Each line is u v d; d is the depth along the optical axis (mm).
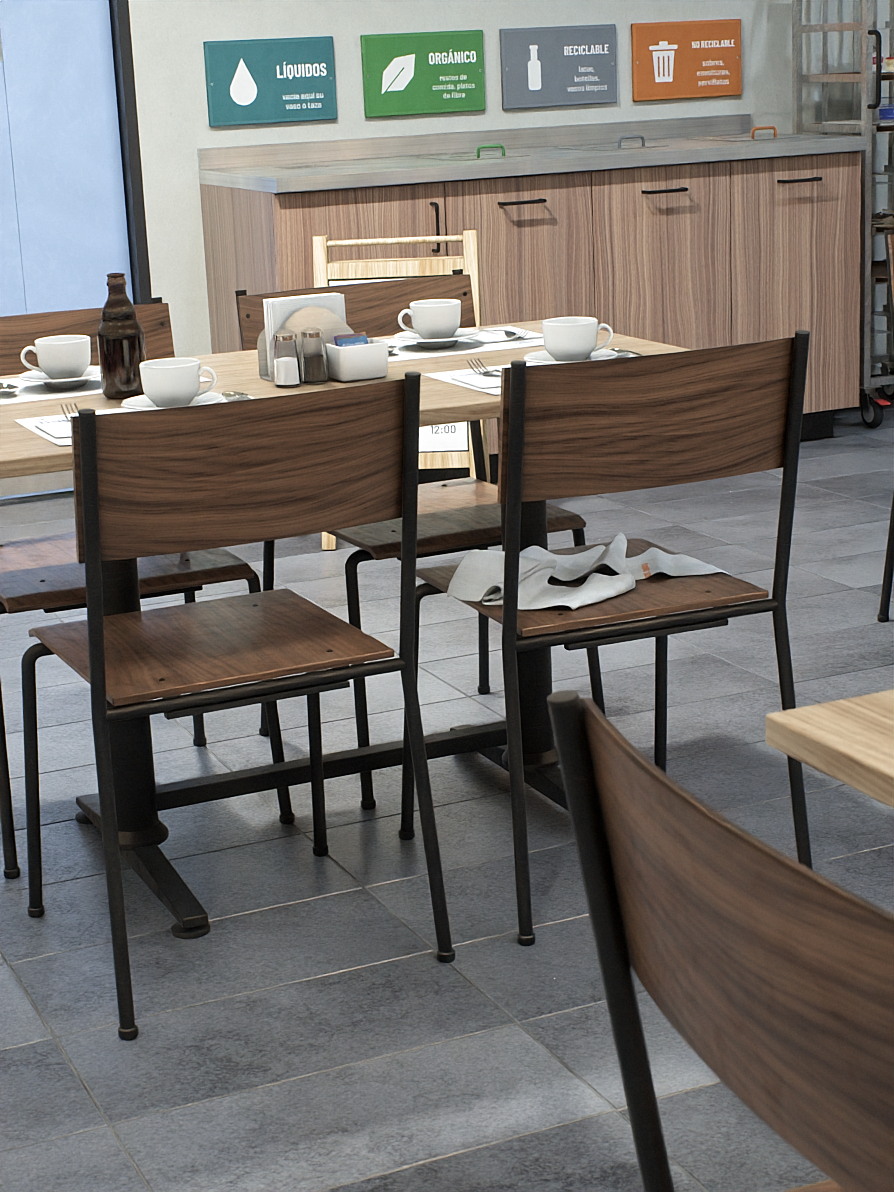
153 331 3710
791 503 3038
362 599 4913
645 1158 1463
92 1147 2494
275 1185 2393
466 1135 2483
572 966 2922
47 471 2751
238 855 3381
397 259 5420
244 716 4087
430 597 4904
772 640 4435
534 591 3123
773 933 1128
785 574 3082
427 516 3678
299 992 2880
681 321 6209
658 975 1343
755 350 2926
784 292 6336
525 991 2852
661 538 5375
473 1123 2510
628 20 6627
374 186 5742
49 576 3372
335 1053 2700
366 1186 2382
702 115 6808
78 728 4060
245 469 2670
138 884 3281
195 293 6231
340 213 5696
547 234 5967
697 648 4408
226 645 2934
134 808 3268
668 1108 2524
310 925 3098
